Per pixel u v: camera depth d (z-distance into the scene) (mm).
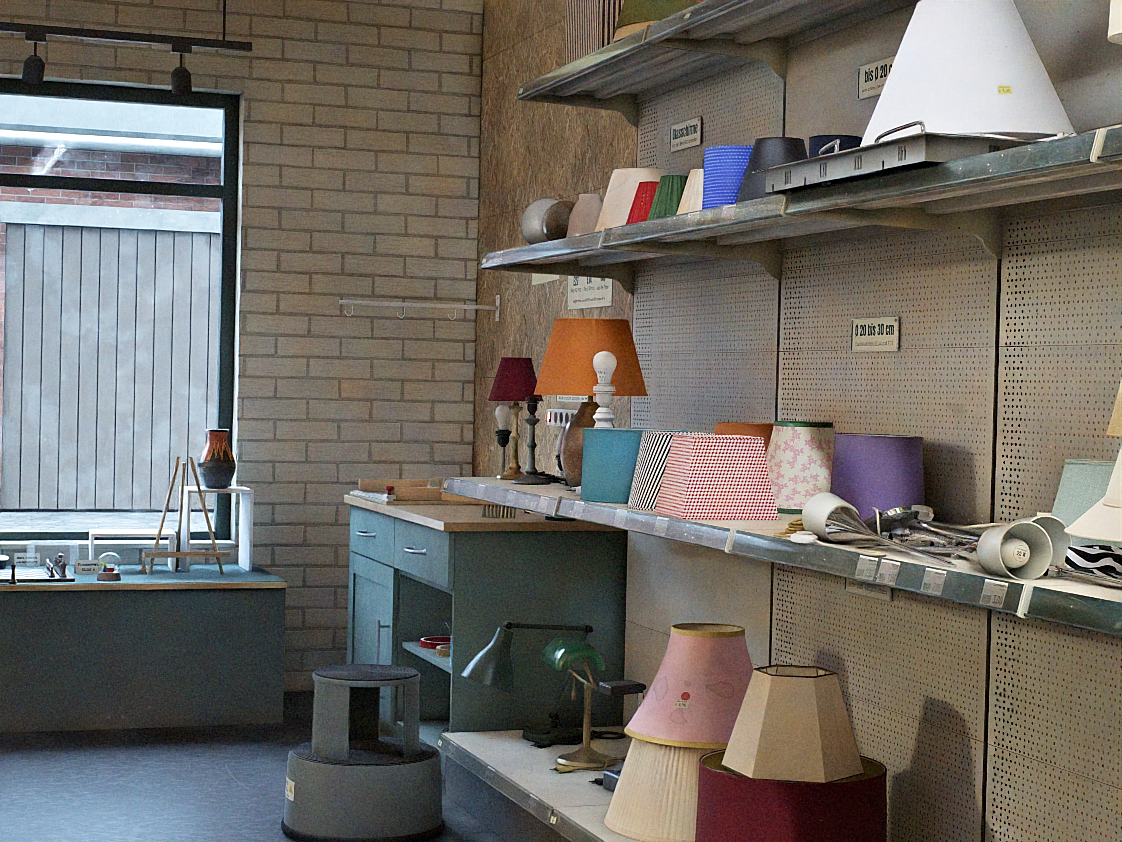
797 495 4153
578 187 6430
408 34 7416
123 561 7105
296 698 7185
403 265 7435
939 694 3997
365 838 4887
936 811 4001
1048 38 3657
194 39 6710
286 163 7270
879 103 3464
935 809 4005
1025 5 3734
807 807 3781
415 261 7448
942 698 3986
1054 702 3603
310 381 7324
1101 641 3615
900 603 4158
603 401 4703
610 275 5665
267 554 7285
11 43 6924
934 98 3338
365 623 6577
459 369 7519
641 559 5595
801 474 4171
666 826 4248
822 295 4532
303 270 7301
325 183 7322
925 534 3276
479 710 5629
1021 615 2678
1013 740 3732
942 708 3985
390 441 7436
